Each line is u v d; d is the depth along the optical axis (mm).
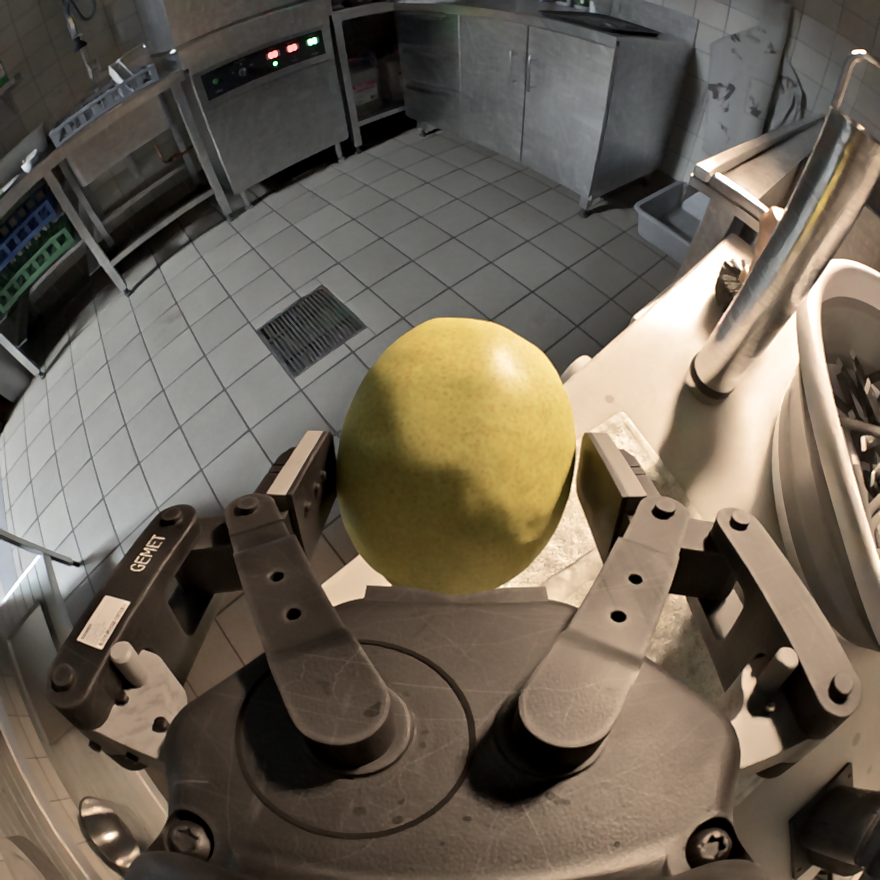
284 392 1331
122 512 1174
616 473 103
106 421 1331
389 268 1542
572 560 257
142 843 488
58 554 991
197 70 1021
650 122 1316
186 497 1191
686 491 274
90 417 1346
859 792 110
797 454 225
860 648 200
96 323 1581
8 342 1185
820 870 100
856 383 287
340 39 1326
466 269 1522
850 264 219
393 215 1691
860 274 221
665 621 235
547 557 258
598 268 1514
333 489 131
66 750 637
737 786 173
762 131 1092
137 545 75
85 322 1598
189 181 1948
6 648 751
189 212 1891
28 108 795
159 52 942
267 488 106
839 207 119
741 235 443
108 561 1101
